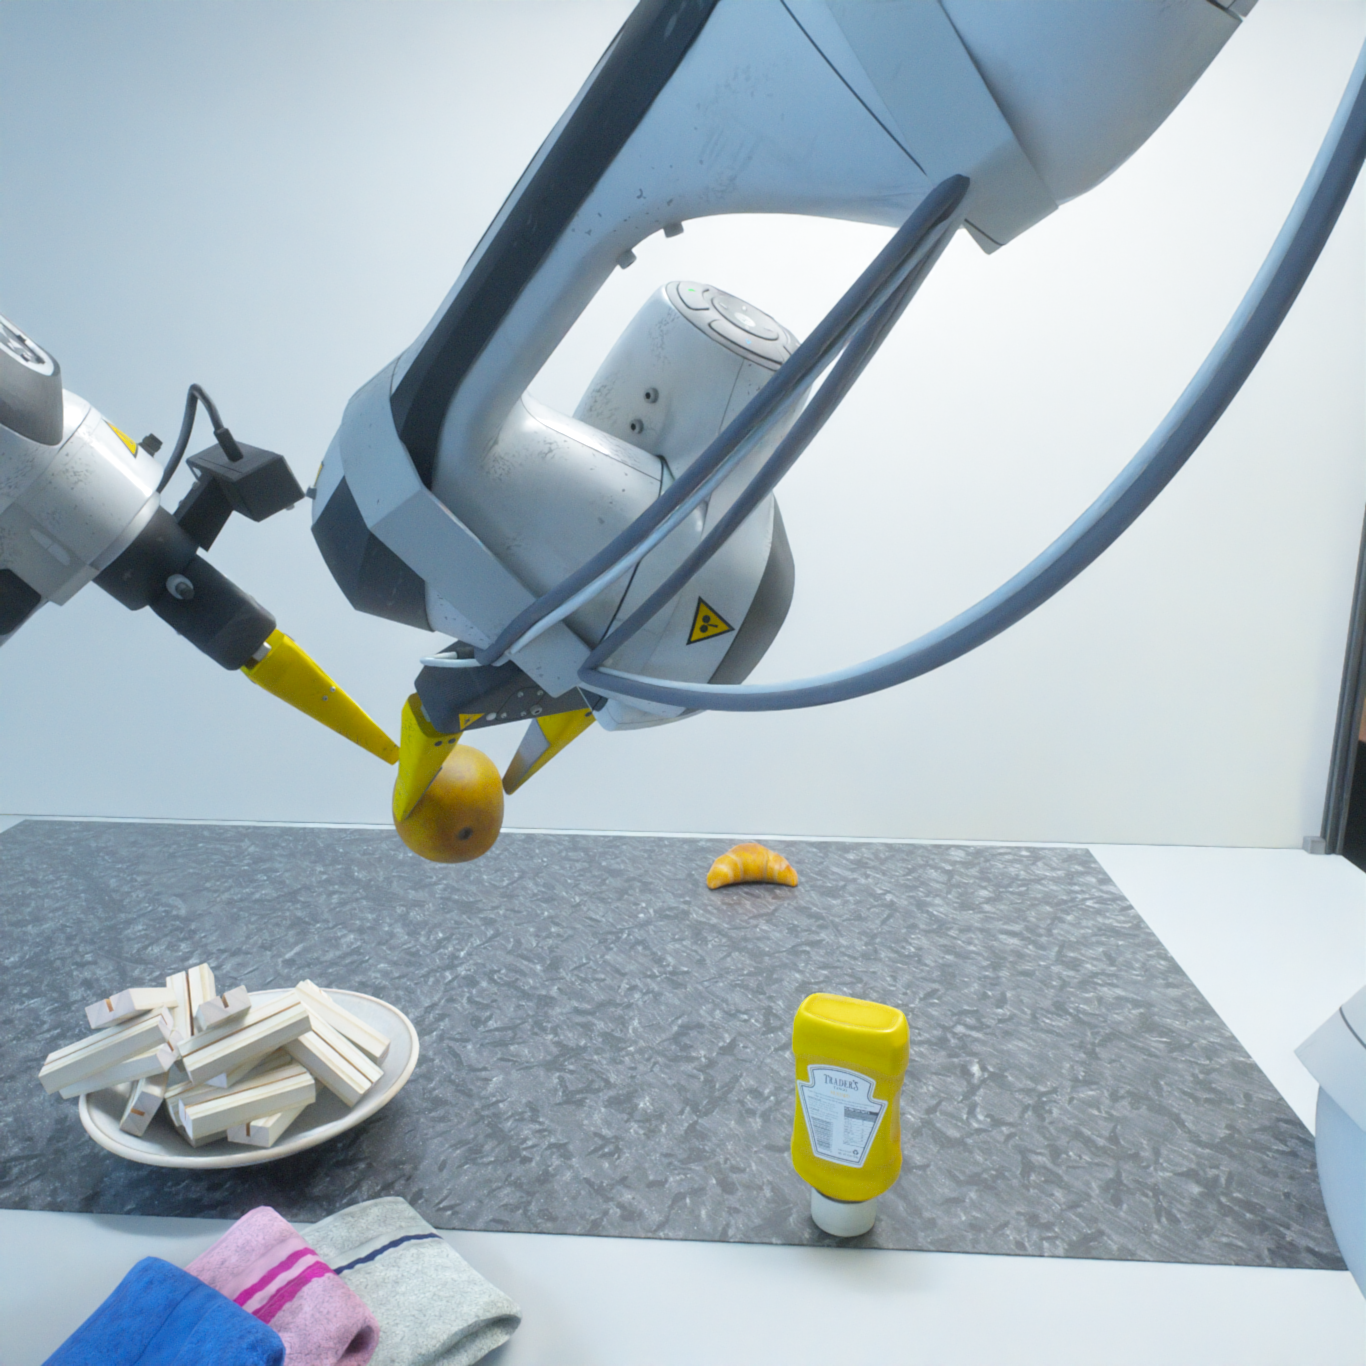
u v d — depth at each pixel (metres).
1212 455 1.307
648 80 0.306
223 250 1.319
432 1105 0.862
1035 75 0.280
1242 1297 0.680
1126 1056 0.936
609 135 0.316
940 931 1.163
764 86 0.298
